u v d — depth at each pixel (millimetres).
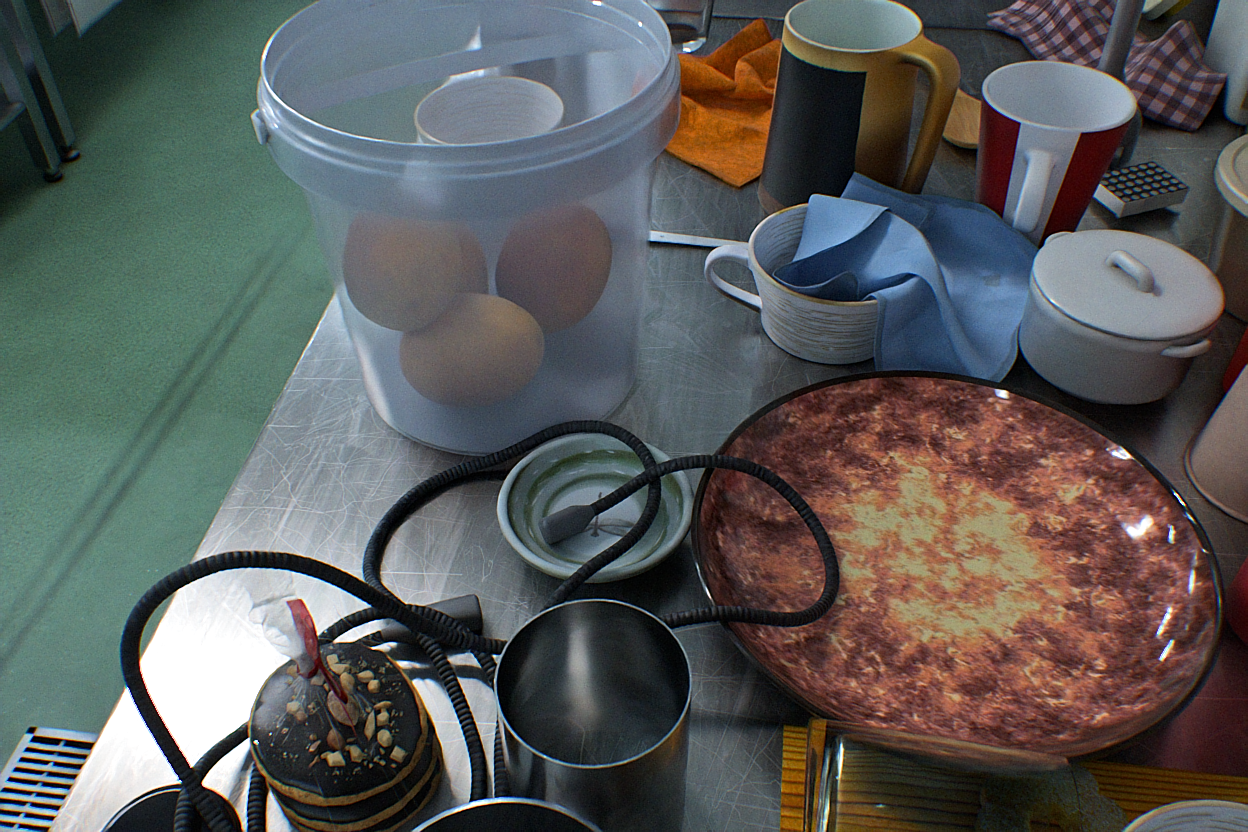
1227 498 569
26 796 1463
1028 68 721
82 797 464
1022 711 475
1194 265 616
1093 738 450
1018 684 485
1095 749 434
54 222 2452
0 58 2368
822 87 693
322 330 688
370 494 587
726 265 732
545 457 577
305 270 2310
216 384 2053
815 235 684
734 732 483
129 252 2365
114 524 1807
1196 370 651
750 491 562
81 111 2820
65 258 2352
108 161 2639
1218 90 856
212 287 2271
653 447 577
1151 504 540
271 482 594
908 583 527
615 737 481
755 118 869
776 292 632
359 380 653
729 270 728
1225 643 513
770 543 545
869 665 493
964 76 921
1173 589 509
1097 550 539
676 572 547
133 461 1911
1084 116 723
